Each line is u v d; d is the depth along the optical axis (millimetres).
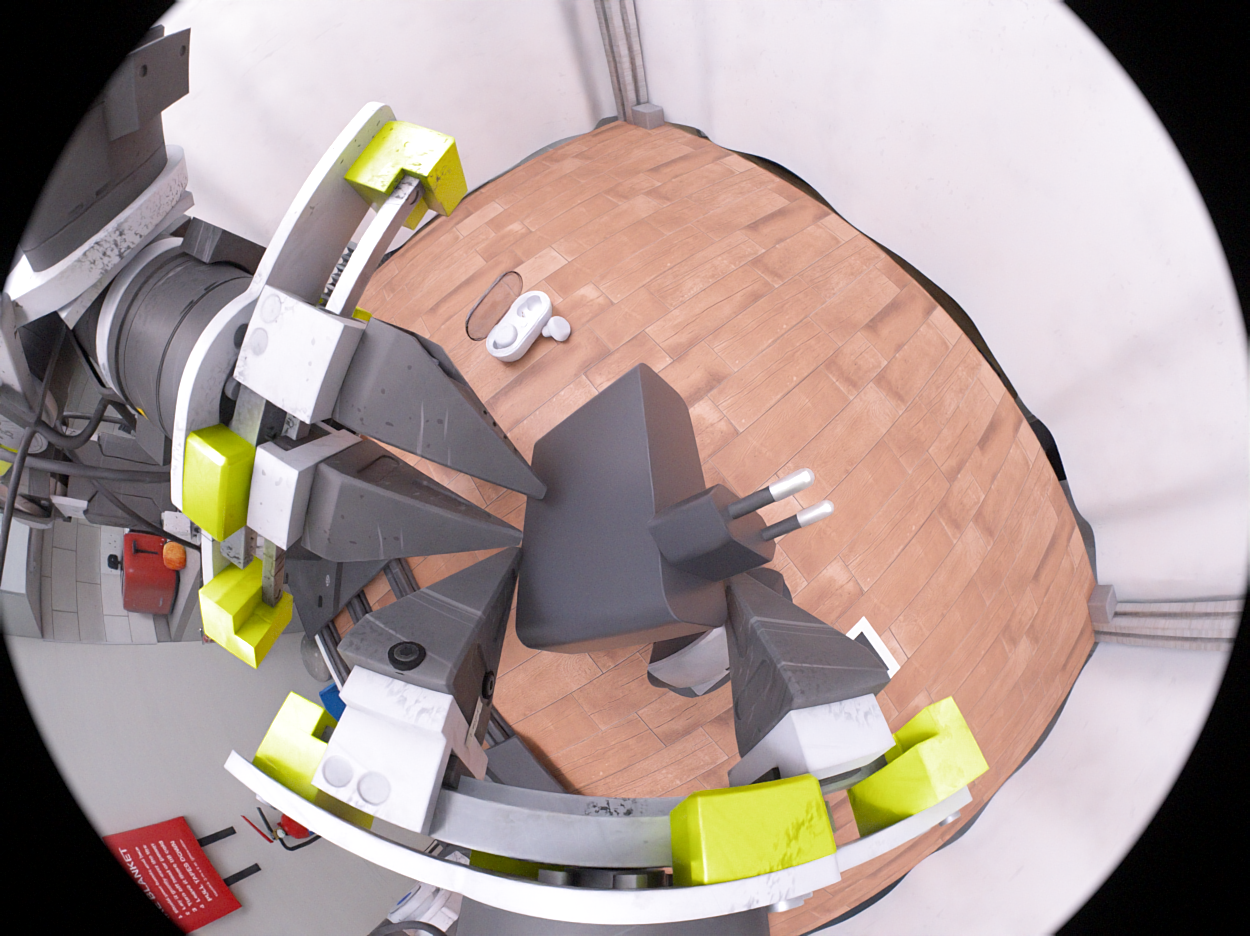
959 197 177
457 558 295
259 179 188
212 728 376
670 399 123
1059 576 182
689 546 73
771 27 164
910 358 272
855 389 275
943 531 233
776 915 146
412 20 138
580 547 95
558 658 264
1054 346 163
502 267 367
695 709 238
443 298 372
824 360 285
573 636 86
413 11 126
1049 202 90
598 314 329
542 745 246
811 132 270
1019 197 117
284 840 305
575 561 94
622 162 391
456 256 388
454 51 209
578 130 423
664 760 230
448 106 283
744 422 285
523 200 397
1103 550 151
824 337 290
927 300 281
